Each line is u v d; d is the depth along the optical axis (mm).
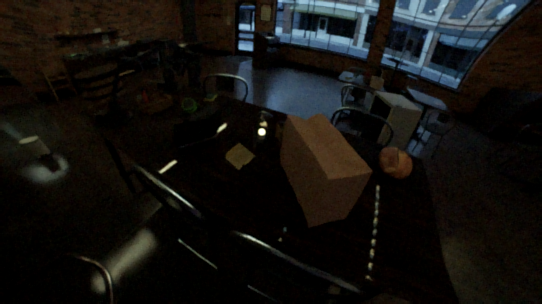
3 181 1607
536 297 1139
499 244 1410
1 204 1403
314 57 6045
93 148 2207
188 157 886
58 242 1182
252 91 4145
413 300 433
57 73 3457
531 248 1419
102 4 3812
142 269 1164
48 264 361
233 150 905
